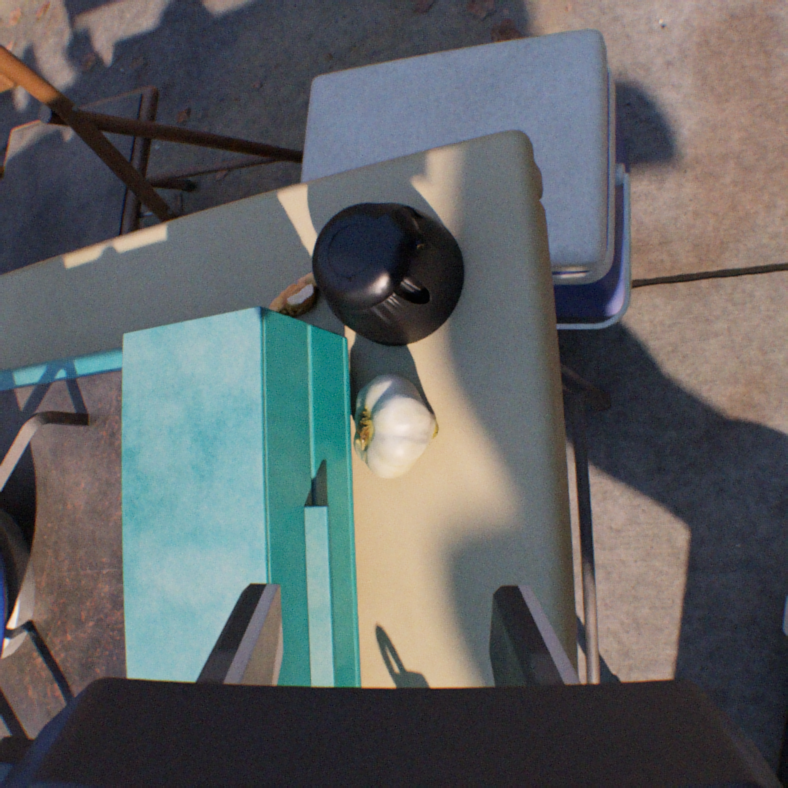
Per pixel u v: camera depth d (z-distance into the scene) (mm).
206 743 82
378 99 840
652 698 92
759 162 938
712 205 962
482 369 331
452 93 796
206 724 86
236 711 89
